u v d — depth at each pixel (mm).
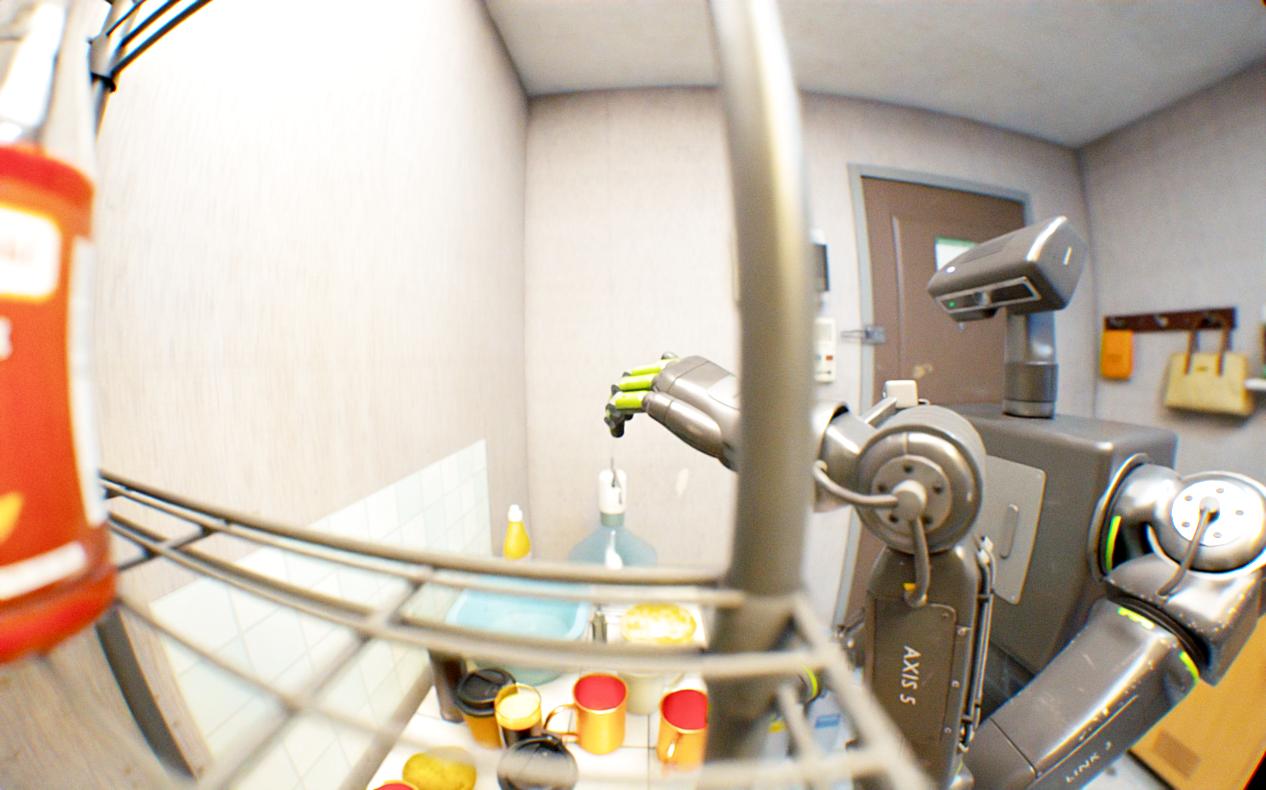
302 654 320
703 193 1173
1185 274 565
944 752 119
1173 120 478
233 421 281
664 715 440
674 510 1234
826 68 968
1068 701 118
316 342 393
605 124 1198
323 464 399
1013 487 267
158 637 177
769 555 74
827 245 1132
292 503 346
